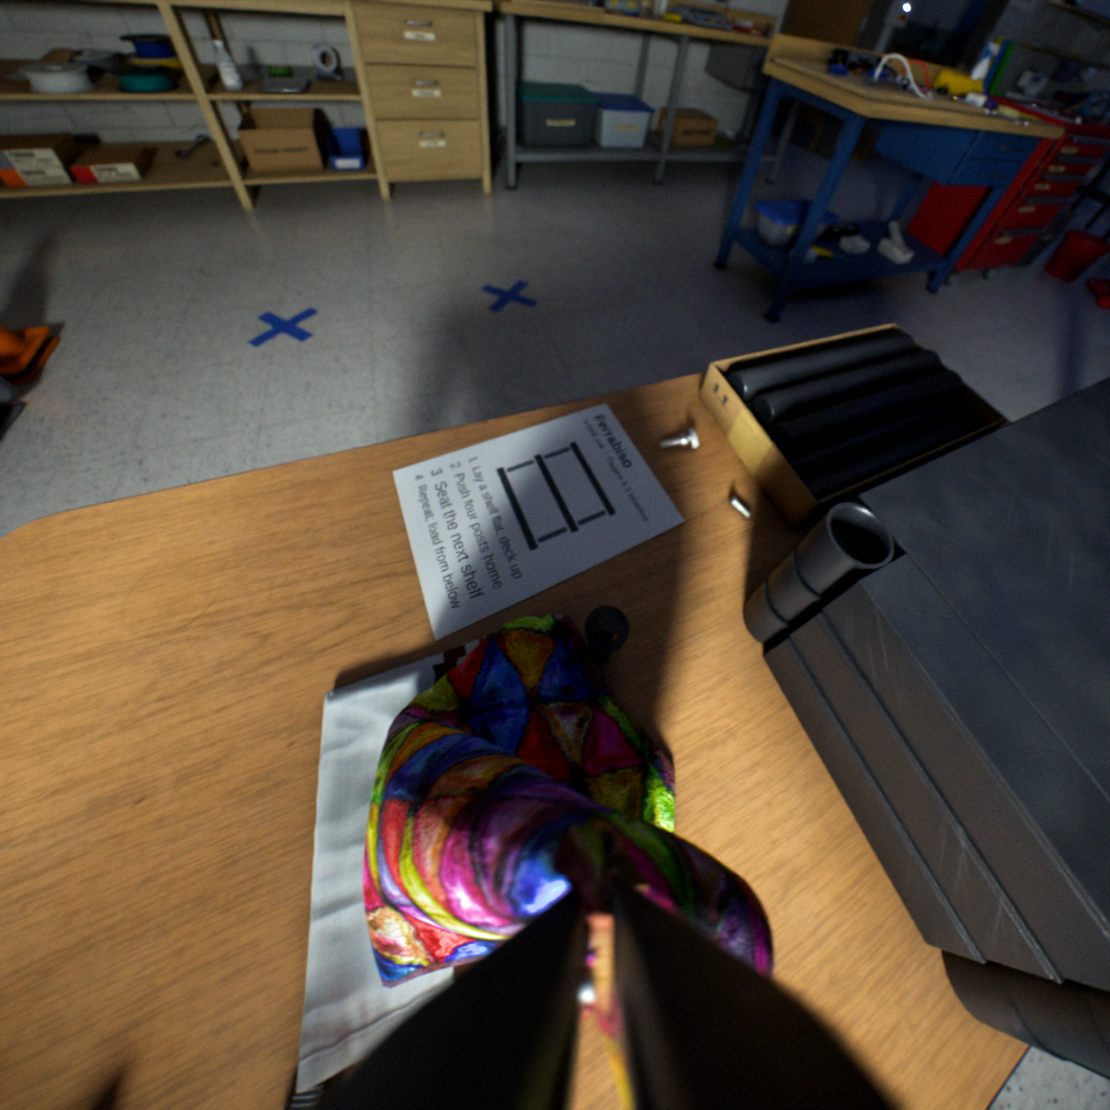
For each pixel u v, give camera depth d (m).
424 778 0.159
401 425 1.280
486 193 2.437
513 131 2.327
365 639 0.284
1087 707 0.193
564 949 0.063
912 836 0.215
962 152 1.720
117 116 1.993
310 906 0.198
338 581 0.307
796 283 1.848
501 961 0.059
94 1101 0.151
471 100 2.076
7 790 0.206
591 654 0.286
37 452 1.039
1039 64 4.298
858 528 0.266
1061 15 3.961
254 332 1.452
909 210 3.378
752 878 0.228
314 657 0.272
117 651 0.255
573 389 1.486
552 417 0.447
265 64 2.095
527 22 2.446
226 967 0.180
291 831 0.215
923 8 6.116
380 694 0.258
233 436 1.165
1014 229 2.256
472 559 0.334
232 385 1.284
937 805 0.198
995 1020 0.186
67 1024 0.162
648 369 1.609
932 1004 0.201
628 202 2.631
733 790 0.256
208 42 1.963
